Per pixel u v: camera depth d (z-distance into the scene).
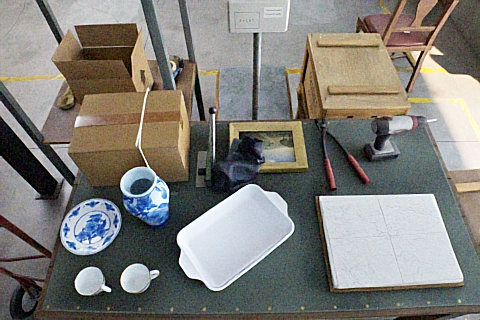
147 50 2.979
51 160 1.785
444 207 1.143
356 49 1.775
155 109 1.140
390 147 1.233
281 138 1.303
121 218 1.141
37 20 3.352
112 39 1.676
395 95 1.567
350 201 1.126
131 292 0.941
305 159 1.218
